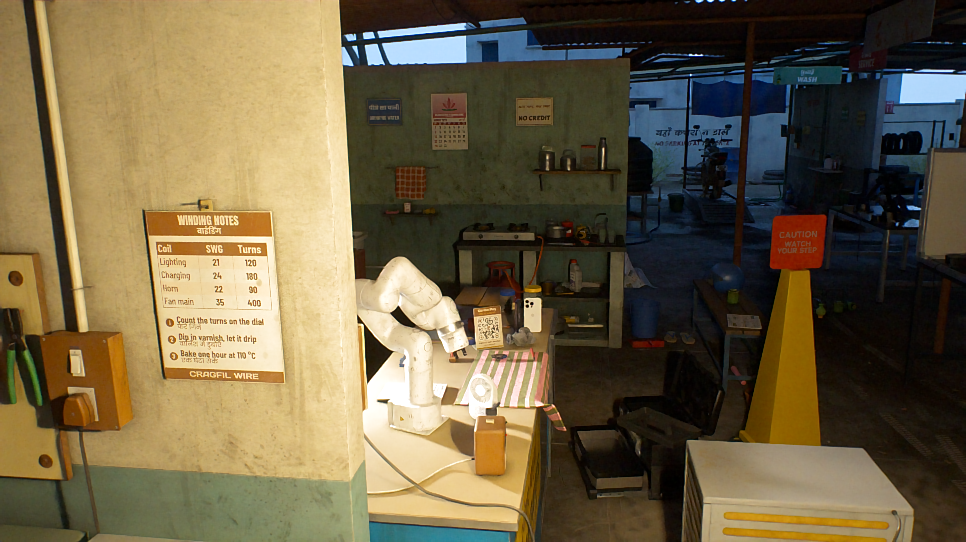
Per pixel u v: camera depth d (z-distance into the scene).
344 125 1.357
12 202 1.398
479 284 5.808
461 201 5.848
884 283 6.407
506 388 2.270
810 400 3.327
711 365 4.975
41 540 1.472
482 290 3.647
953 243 4.368
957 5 5.749
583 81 5.502
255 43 1.258
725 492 1.859
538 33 6.245
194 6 1.259
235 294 1.361
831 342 5.423
